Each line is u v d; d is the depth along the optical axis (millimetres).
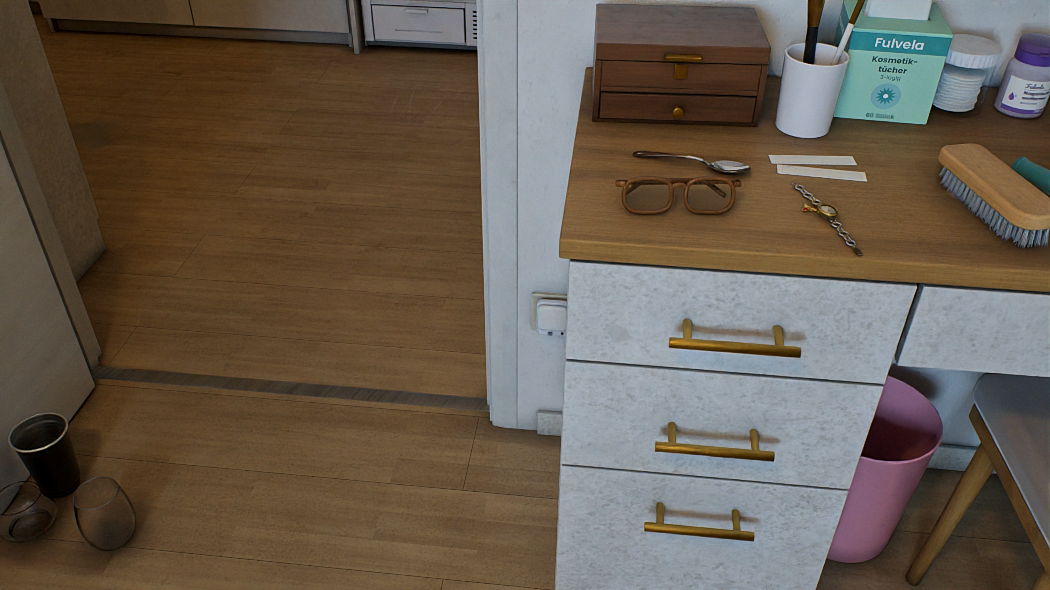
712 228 938
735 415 1041
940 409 1608
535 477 1658
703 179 944
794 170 1037
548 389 1686
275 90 3027
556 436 1743
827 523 1135
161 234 2309
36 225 1661
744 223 946
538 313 1526
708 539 1179
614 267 935
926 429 1450
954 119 1151
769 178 1024
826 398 1010
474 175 2568
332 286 2132
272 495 1619
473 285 2140
